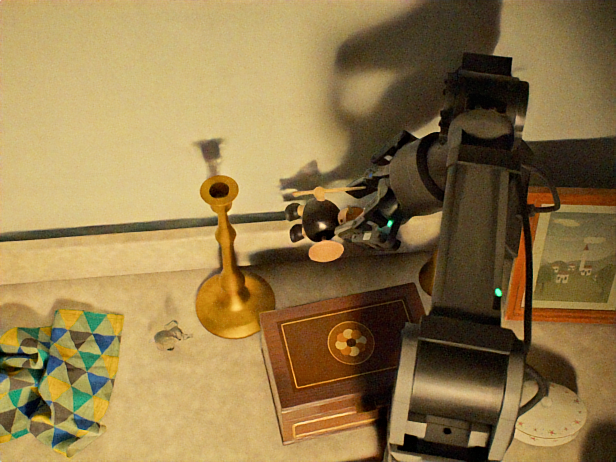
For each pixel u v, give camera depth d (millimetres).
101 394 1115
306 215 1078
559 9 979
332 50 998
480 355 635
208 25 957
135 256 1191
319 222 1073
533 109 1098
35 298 1206
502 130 783
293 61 1006
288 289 1209
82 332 1164
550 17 987
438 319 652
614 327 1168
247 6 941
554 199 895
